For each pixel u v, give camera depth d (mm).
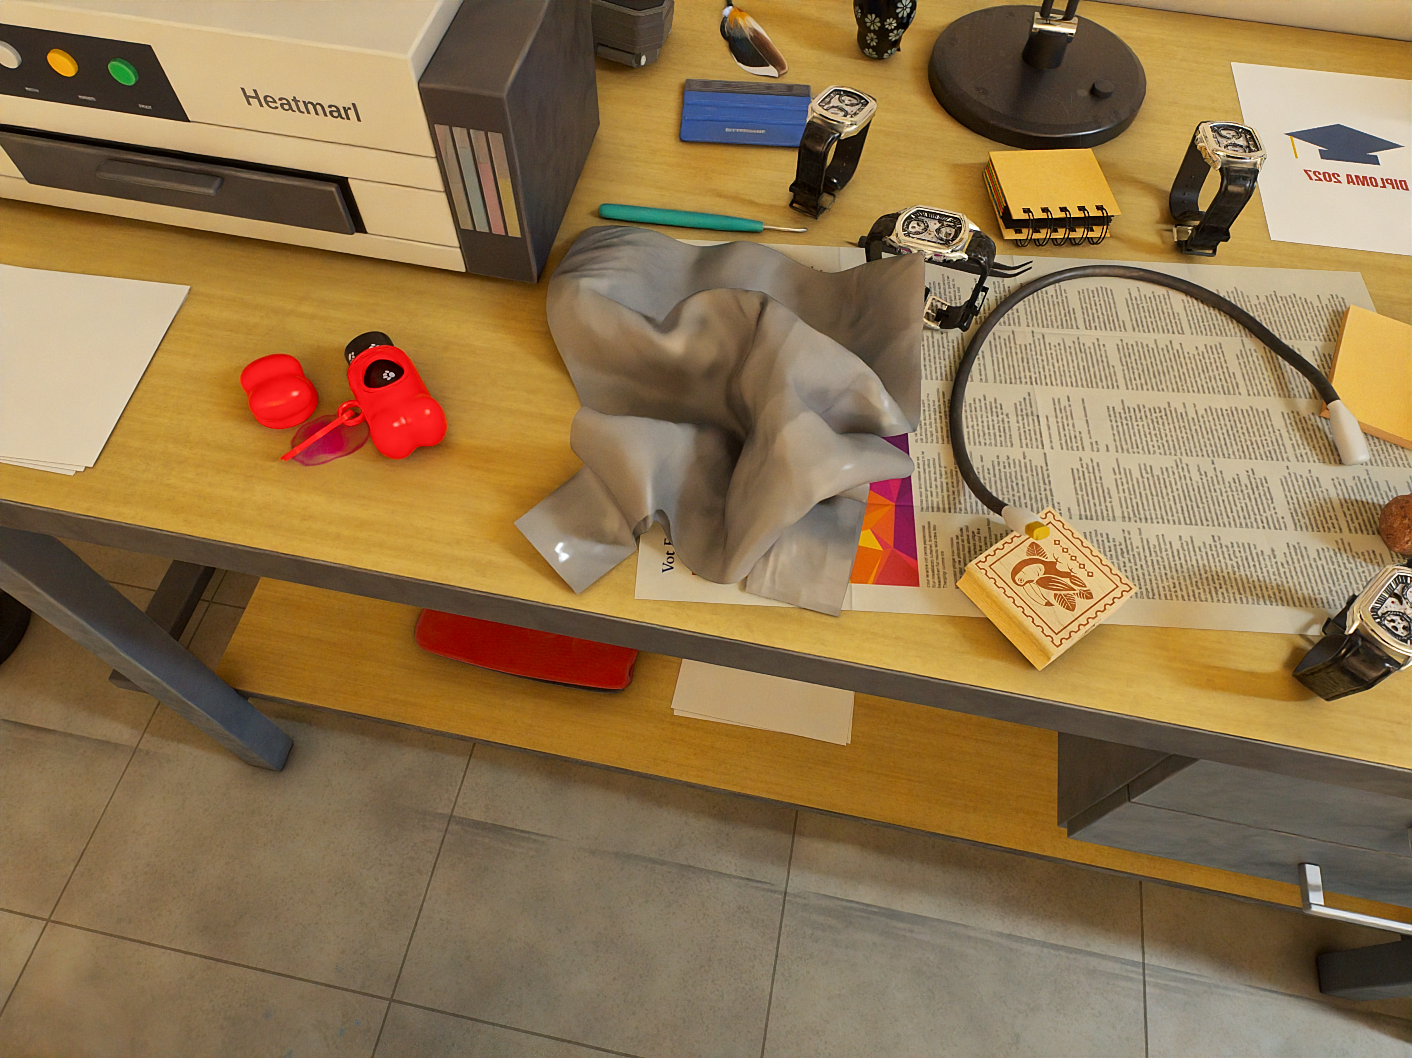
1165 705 496
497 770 1274
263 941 1163
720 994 1141
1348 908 1013
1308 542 547
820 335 509
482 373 600
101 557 1428
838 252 659
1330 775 503
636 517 489
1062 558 506
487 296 634
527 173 566
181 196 612
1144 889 1210
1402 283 653
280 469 562
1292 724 491
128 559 1427
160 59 531
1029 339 621
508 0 549
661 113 733
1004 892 1205
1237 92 757
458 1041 1112
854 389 528
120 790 1253
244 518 544
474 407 587
